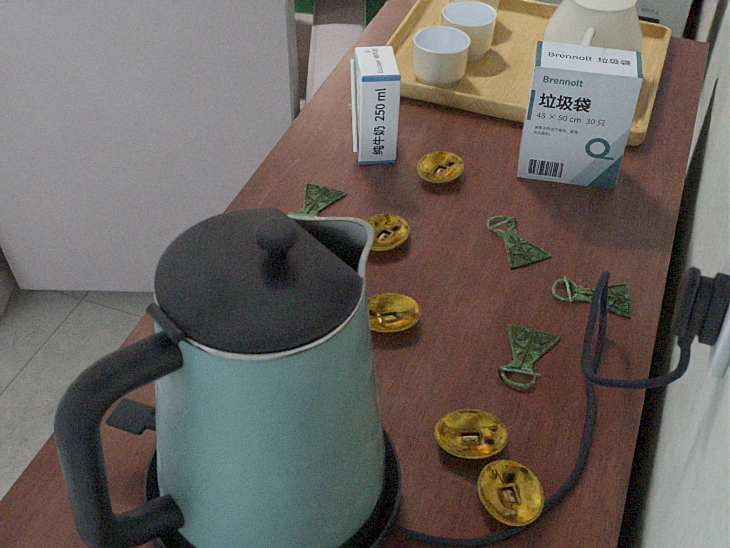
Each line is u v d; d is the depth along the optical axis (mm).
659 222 917
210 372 499
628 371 770
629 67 880
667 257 878
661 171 980
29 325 1958
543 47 903
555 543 649
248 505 556
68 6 1370
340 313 502
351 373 531
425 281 844
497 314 815
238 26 1398
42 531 645
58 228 1785
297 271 518
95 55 1443
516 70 1113
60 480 676
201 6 1369
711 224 794
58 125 1564
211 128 1568
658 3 1446
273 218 522
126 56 1444
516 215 918
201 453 541
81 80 1484
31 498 664
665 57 1159
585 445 705
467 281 845
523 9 1221
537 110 908
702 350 636
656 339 1053
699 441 543
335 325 499
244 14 1381
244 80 1483
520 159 949
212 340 486
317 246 540
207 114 1543
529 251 876
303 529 576
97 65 1459
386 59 927
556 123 914
